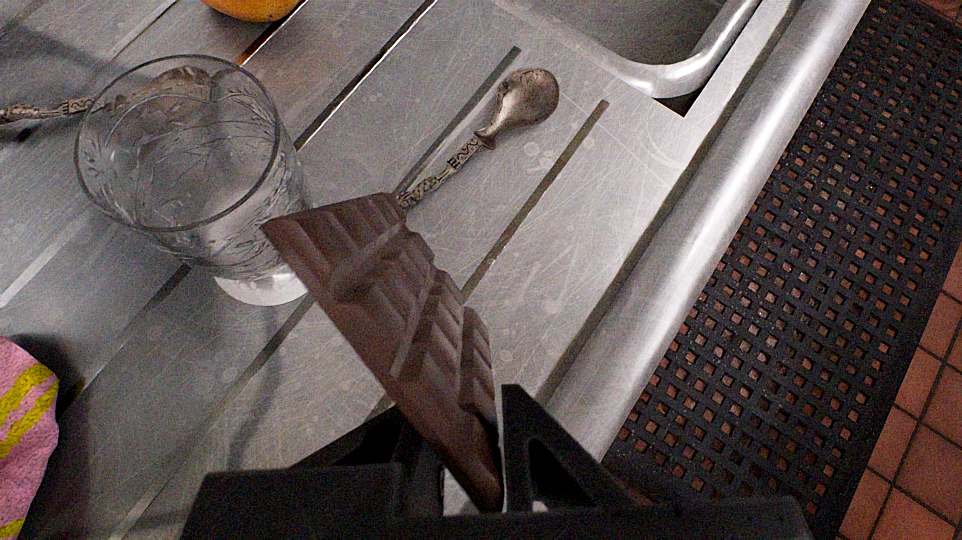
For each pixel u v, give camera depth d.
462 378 0.146
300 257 0.097
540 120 0.329
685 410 1.154
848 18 0.333
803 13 0.340
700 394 1.166
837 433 1.158
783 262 1.262
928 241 1.308
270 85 0.335
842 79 1.416
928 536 1.118
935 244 1.298
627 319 0.272
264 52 0.341
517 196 0.323
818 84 0.323
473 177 0.325
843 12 0.332
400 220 0.195
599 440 0.255
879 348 1.226
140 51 0.337
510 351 0.297
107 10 0.344
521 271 0.310
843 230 1.293
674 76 0.353
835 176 1.333
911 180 1.353
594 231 0.319
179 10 0.346
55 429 0.263
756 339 1.206
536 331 0.301
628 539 0.074
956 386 1.211
